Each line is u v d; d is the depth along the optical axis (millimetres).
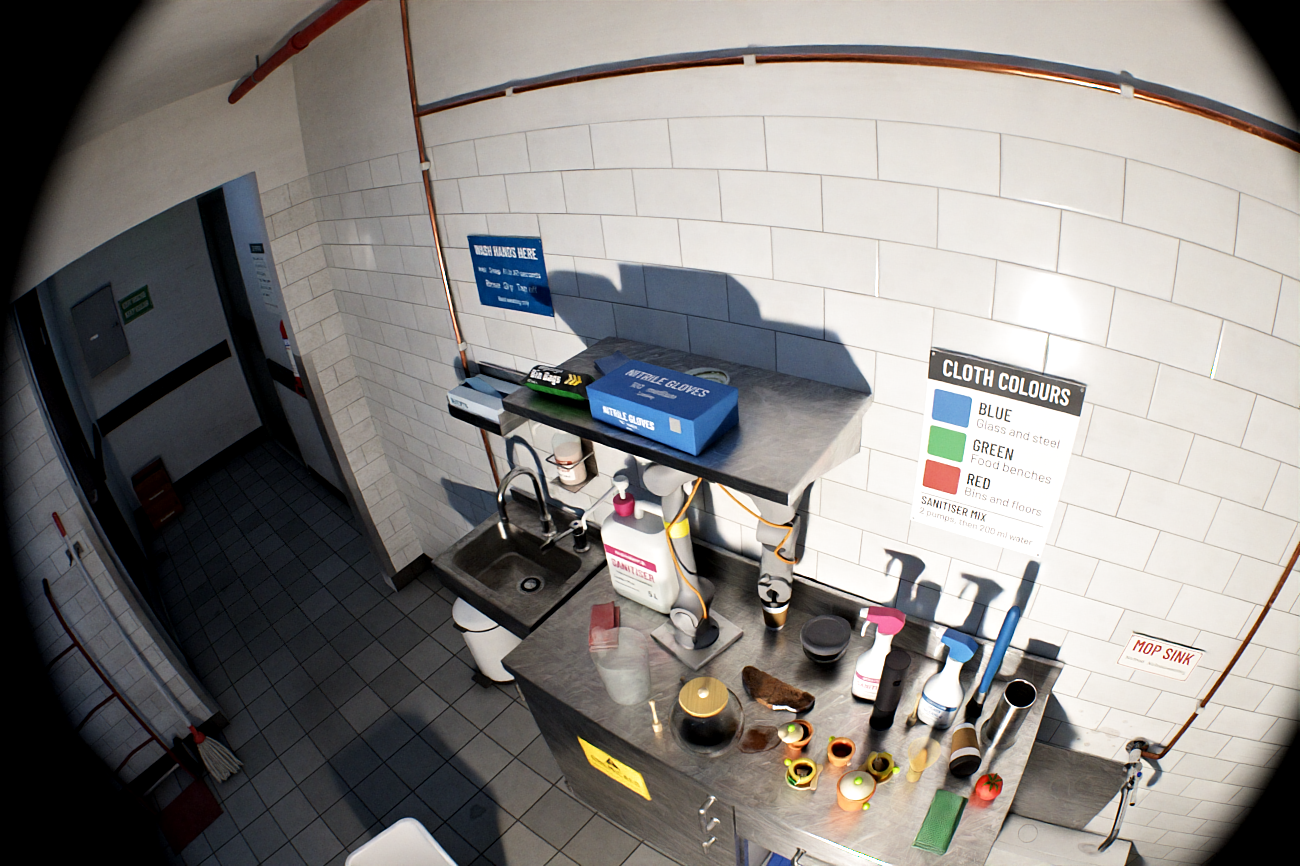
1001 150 777
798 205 1029
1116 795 1135
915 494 1150
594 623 1479
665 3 957
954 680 1067
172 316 3541
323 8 1179
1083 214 743
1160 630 919
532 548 1949
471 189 1498
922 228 918
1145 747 1016
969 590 1180
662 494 1199
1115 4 541
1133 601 942
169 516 3505
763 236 1099
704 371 1202
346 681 2394
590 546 1843
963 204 858
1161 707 968
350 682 2390
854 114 887
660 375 1099
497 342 1731
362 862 1265
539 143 1293
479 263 1603
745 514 1466
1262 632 748
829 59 833
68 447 1903
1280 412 626
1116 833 863
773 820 1020
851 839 949
